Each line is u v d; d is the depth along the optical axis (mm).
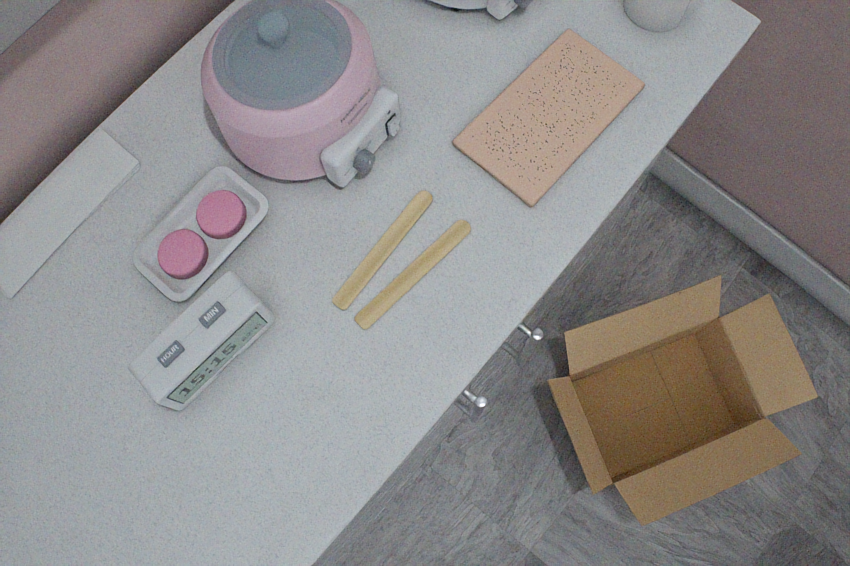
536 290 676
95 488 625
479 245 691
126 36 716
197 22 793
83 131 756
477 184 711
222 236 686
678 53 756
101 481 627
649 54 756
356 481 625
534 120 722
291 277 684
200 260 673
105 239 701
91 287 685
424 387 649
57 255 697
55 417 645
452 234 693
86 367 660
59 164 731
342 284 681
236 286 612
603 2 778
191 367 591
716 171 1521
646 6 732
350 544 1271
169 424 642
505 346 872
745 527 1438
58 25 632
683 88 742
